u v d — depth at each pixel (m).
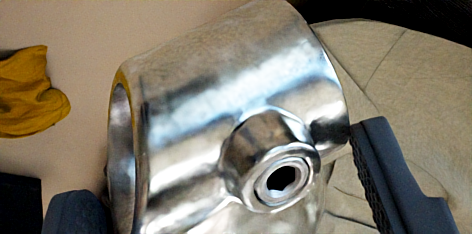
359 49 0.272
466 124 0.287
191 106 0.114
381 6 0.293
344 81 0.287
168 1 0.287
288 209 0.140
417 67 0.267
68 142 0.386
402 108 0.292
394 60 0.270
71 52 0.298
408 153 0.307
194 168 0.115
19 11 0.258
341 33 0.266
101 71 0.323
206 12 0.306
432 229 0.100
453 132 0.295
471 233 0.352
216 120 0.114
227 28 0.125
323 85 0.119
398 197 0.108
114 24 0.289
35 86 0.305
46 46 0.287
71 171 0.429
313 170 0.117
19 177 0.401
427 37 0.252
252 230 0.138
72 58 0.303
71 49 0.296
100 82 0.333
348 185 0.329
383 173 0.114
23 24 0.267
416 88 0.278
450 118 0.287
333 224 0.346
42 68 0.290
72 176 0.438
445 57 0.256
